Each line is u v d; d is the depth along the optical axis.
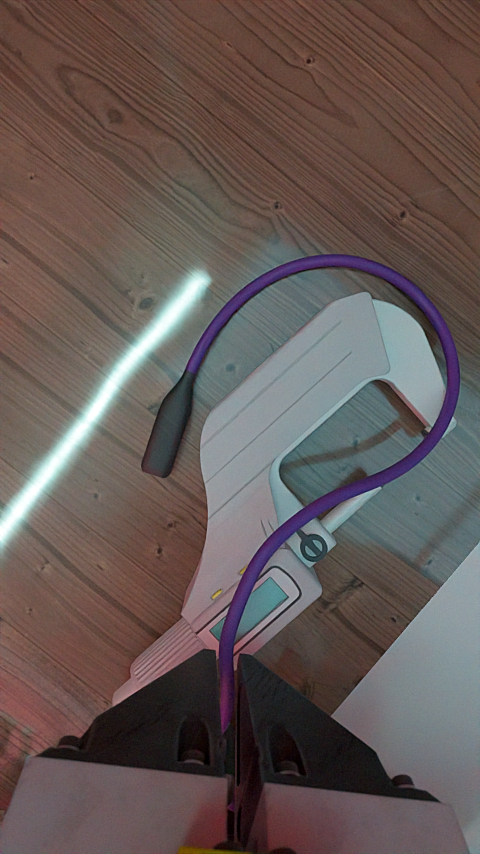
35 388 0.221
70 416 0.222
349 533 0.225
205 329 0.220
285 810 0.110
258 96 0.214
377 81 0.213
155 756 0.119
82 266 0.218
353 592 0.226
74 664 0.229
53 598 0.227
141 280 0.218
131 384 0.221
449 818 0.114
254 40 0.212
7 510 0.224
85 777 0.109
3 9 0.212
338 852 0.104
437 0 0.211
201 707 0.143
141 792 0.108
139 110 0.214
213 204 0.216
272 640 0.228
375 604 0.227
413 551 0.225
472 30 0.212
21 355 0.220
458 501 0.224
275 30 0.212
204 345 0.212
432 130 0.214
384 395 0.221
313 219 0.217
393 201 0.216
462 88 0.213
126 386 0.221
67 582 0.226
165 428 0.212
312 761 0.127
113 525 0.225
